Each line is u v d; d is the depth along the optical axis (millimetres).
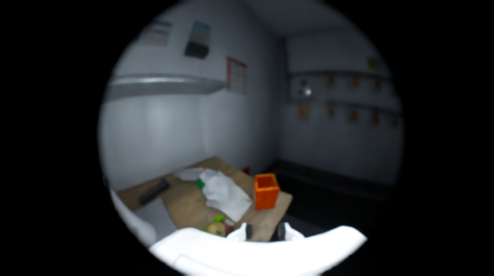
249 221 207
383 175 486
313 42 825
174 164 418
